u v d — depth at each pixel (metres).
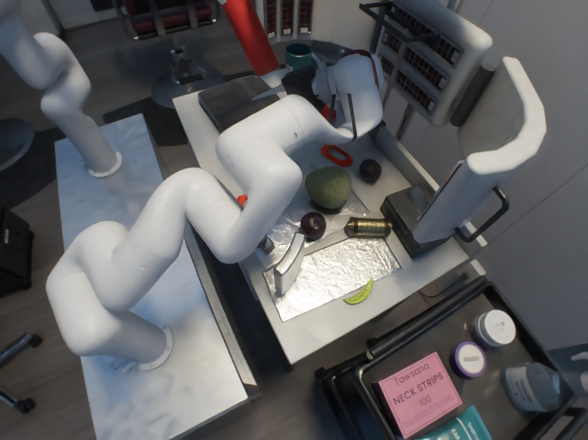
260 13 0.762
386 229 0.677
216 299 1.258
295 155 0.824
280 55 2.511
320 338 0.579
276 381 1.227
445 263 0.681
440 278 1.459
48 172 1.704
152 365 0.681
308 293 0.625
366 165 0.754
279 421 1.147
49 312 1.292
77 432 1.062
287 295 0.620
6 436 1.027
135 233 0.416
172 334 0.718
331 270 0.656
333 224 0.717
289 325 0.589
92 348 0.437
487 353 0.572
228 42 2.588
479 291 0.602
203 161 0.793
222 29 2.714
